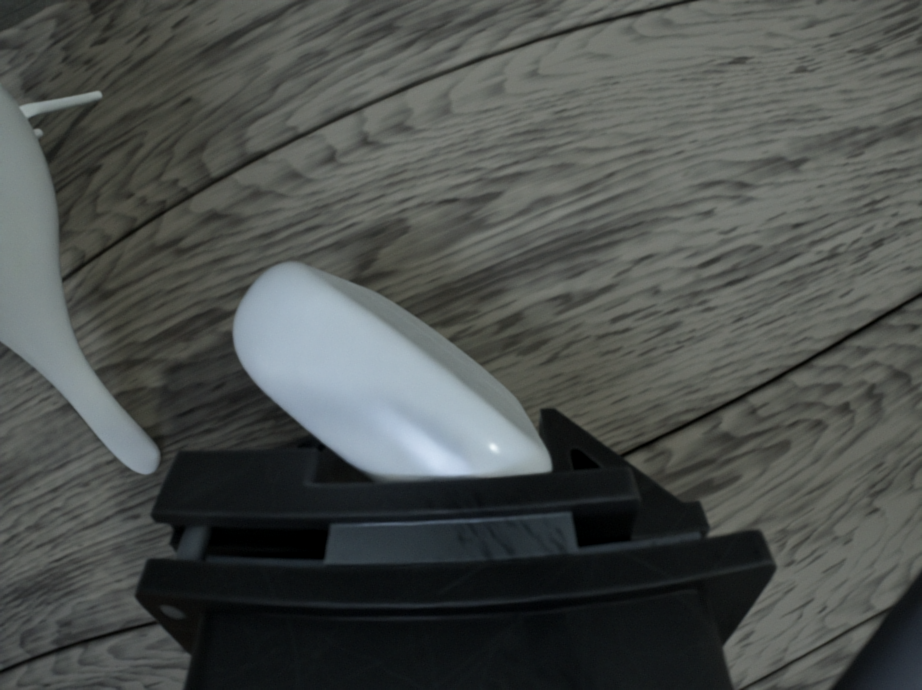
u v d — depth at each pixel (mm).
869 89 191
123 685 214
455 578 76
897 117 191
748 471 200
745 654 202
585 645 69
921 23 189
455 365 120
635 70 196
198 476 95
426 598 74
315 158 202
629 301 200
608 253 199
